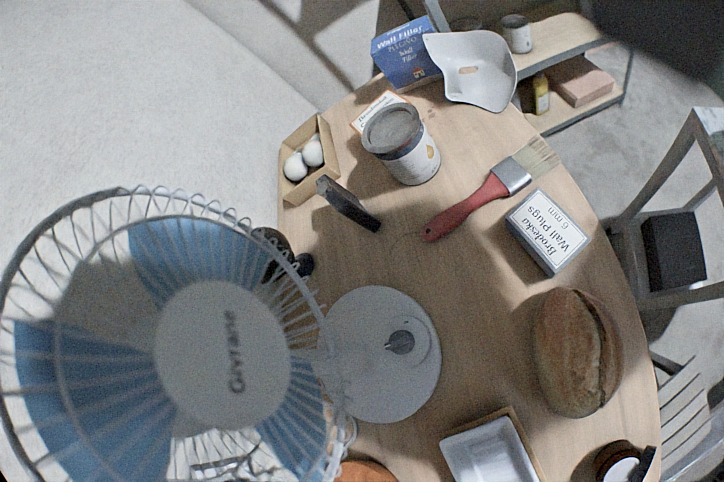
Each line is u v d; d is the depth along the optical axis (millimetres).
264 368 112
